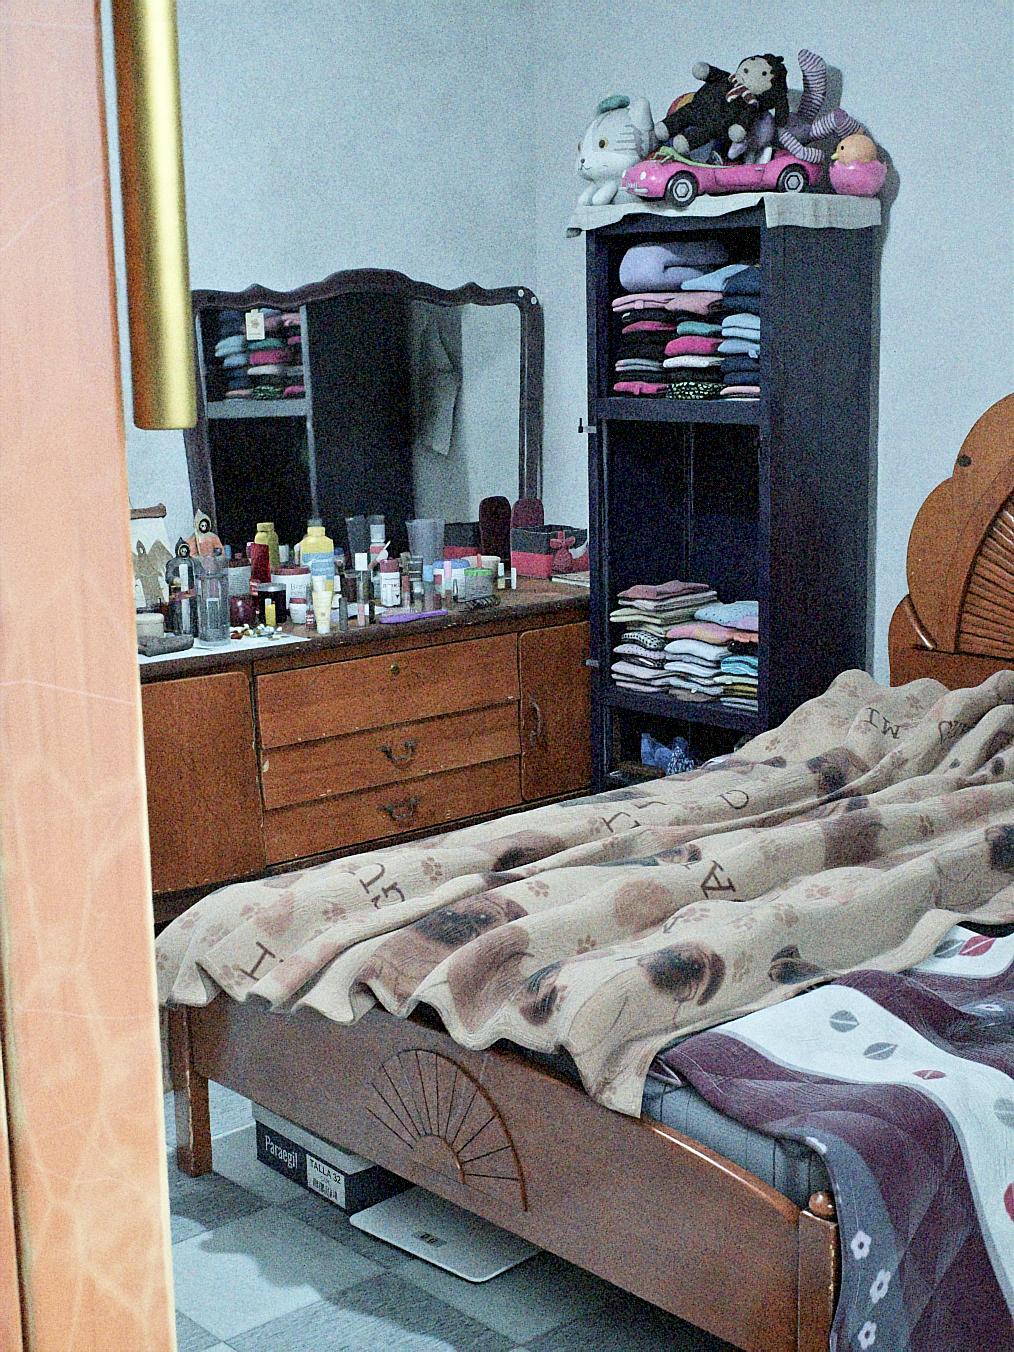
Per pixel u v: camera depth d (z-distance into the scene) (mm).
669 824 3492
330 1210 3142
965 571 4269
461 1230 3013
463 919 2837
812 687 4413
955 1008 2476
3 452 180
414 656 4462
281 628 4362
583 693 4836
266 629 4292
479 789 4651
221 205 4554
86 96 181
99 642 189
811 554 4350
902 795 3403
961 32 4150
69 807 189
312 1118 2976
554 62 5077
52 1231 194
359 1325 2784
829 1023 2487
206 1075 3198
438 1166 2727
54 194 180
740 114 4224
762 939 2644
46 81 178
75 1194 196
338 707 4332
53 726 187
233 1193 3210
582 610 4808
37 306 180
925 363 4339
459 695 4563
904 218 4326
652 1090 2459
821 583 4386
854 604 4476
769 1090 2357
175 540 4589
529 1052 2629
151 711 3989
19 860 186
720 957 2599
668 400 4417
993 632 4260
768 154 4303
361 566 4691
